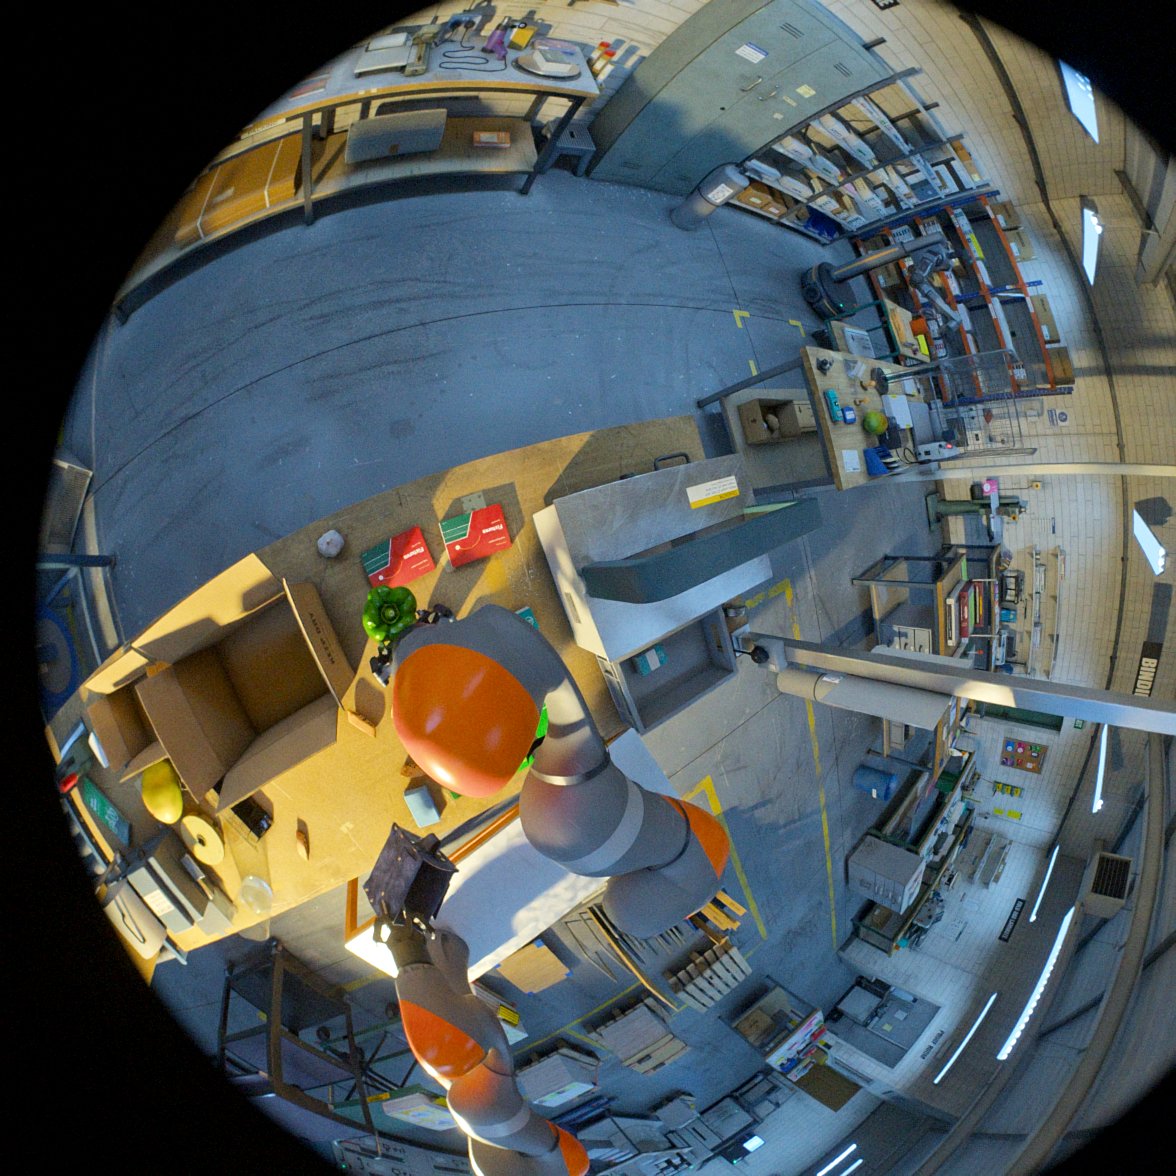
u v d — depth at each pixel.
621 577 0.650
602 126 1.148
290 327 0.811
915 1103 1.986
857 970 4.742
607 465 1.004
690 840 0.457
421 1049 0.223
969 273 2.889
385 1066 0.918
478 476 0.806
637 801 0.408
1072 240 1.624
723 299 2.249
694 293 2.103
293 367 0.888
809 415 2.441
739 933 3.008
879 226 2.969
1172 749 2.220
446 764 0.235
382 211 0.867
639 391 1.973
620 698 1.051
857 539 3.385
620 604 0.835
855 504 3.334
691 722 2.399
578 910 1.879
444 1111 0.577
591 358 1.778
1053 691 0.587
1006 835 5.346
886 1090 2.514
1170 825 1.554
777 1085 3.958
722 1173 2.171
